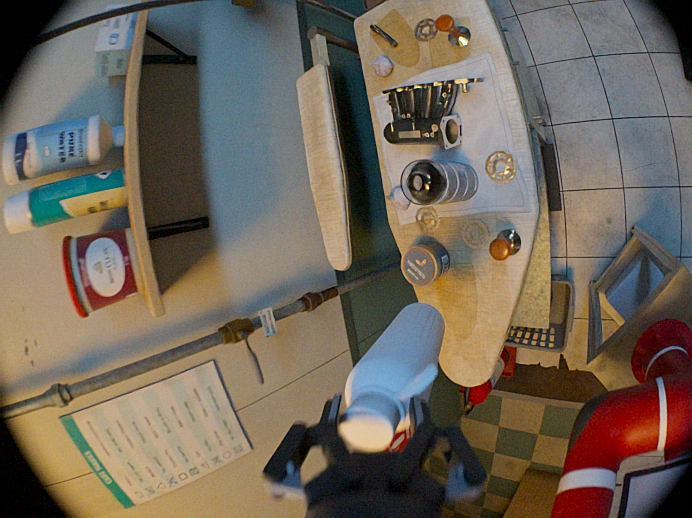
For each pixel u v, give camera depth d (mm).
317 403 761
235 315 599
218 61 531
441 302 714
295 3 671
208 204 553
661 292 419
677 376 229
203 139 533
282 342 687
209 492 489
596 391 1128
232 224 596
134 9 169
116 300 337
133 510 327
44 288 291
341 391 831
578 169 1053
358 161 887
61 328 313
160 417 441
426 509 96
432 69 571
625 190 905
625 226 941
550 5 828
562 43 886
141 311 444
